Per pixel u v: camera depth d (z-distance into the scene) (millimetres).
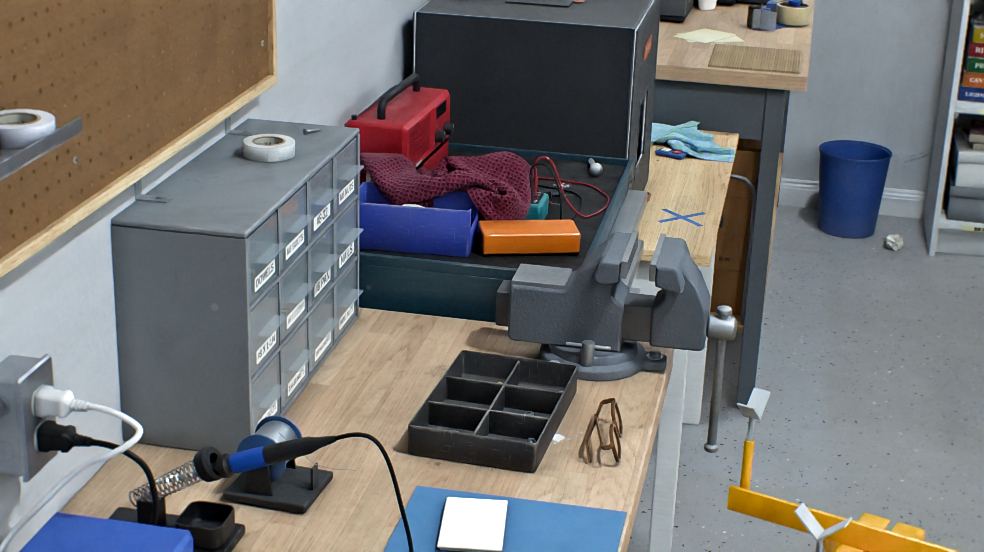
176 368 1865
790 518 2622
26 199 1557
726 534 3544
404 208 2368
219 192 1917
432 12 2992
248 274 1808
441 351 2204
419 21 2997
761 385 4300
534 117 3017
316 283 2080
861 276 5118
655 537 3280
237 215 1839
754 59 3903
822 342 4594
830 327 4703
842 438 4014
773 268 5159
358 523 1754
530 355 2202
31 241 1564
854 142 5562
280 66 2352
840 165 5367
